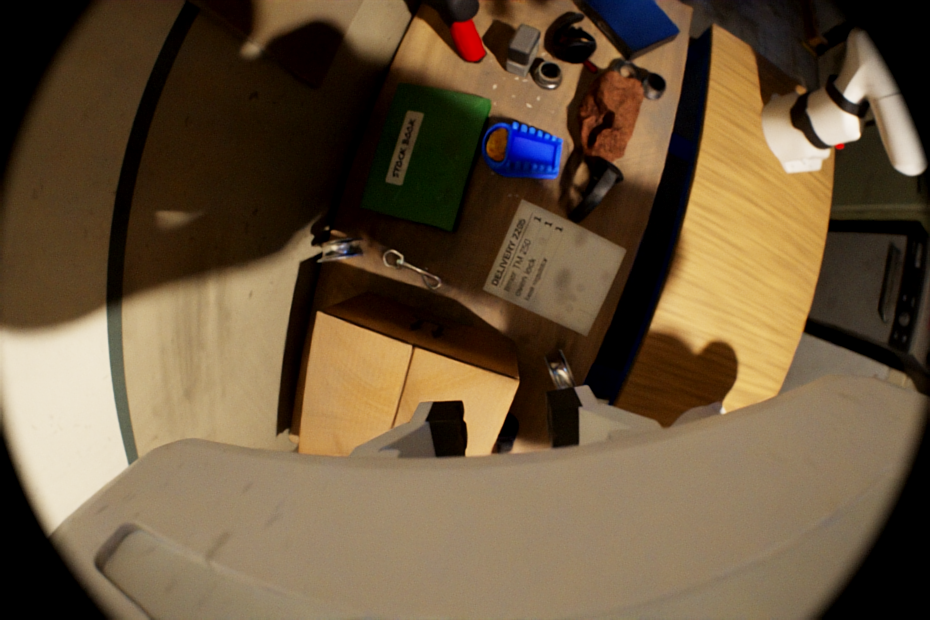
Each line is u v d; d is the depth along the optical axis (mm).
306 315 572
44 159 80
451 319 532
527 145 472
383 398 390
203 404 334
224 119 239
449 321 520
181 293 264
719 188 518
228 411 395
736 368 566
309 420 409
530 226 496
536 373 531
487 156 454
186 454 62
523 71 436
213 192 266
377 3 362
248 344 414
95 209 139
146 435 234
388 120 471
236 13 170
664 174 1004
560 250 497
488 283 516
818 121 324
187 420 305
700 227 536
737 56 456
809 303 521
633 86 390
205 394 336
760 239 521
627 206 476
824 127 317
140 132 155
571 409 92
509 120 475
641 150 459
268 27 212
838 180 891
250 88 250
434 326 471
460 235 510
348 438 406
